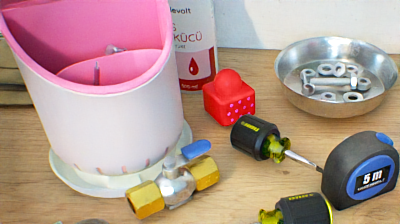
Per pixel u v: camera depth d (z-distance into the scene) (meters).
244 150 0.518
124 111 0.426
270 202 0.487
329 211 0.435
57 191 0.493
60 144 0.453
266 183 0.507
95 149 0.445
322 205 0.431
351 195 0.466
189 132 0.539
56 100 0.413
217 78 0.554
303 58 0.660
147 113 0.442
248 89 0.568
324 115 0.573
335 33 0.697
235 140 0.519
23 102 0.583
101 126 0.429
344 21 0.685
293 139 0.561
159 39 0.488
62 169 0.511
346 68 0.631
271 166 0.526
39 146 0.542
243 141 0.512
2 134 0.556
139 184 0.465
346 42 0.659
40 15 0.420
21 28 0.418
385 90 0.571
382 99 0.590
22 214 0.470
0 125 0.567
